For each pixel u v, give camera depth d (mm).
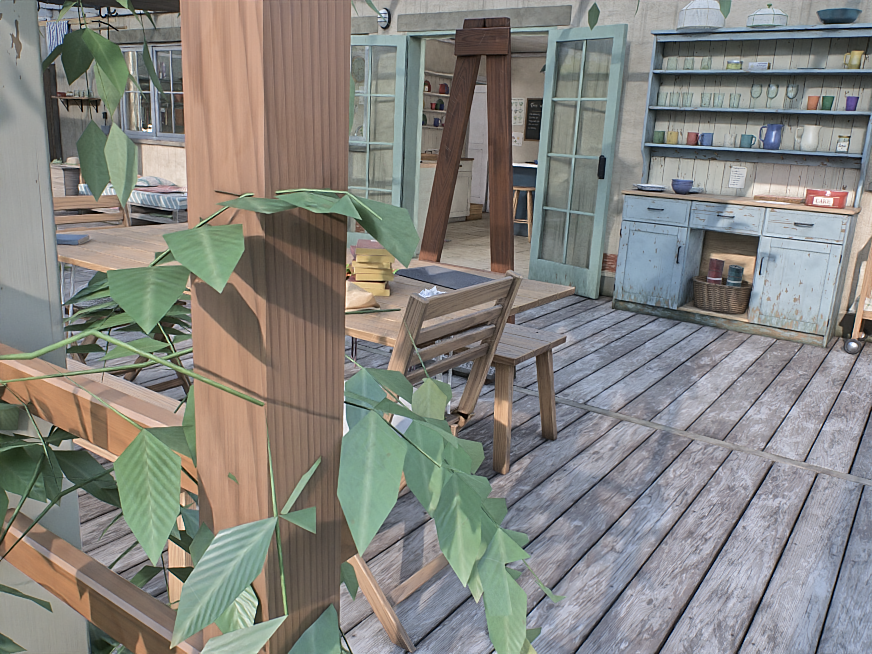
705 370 4088
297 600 324
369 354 4047
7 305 562
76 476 501
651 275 5245
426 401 524
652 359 4263
